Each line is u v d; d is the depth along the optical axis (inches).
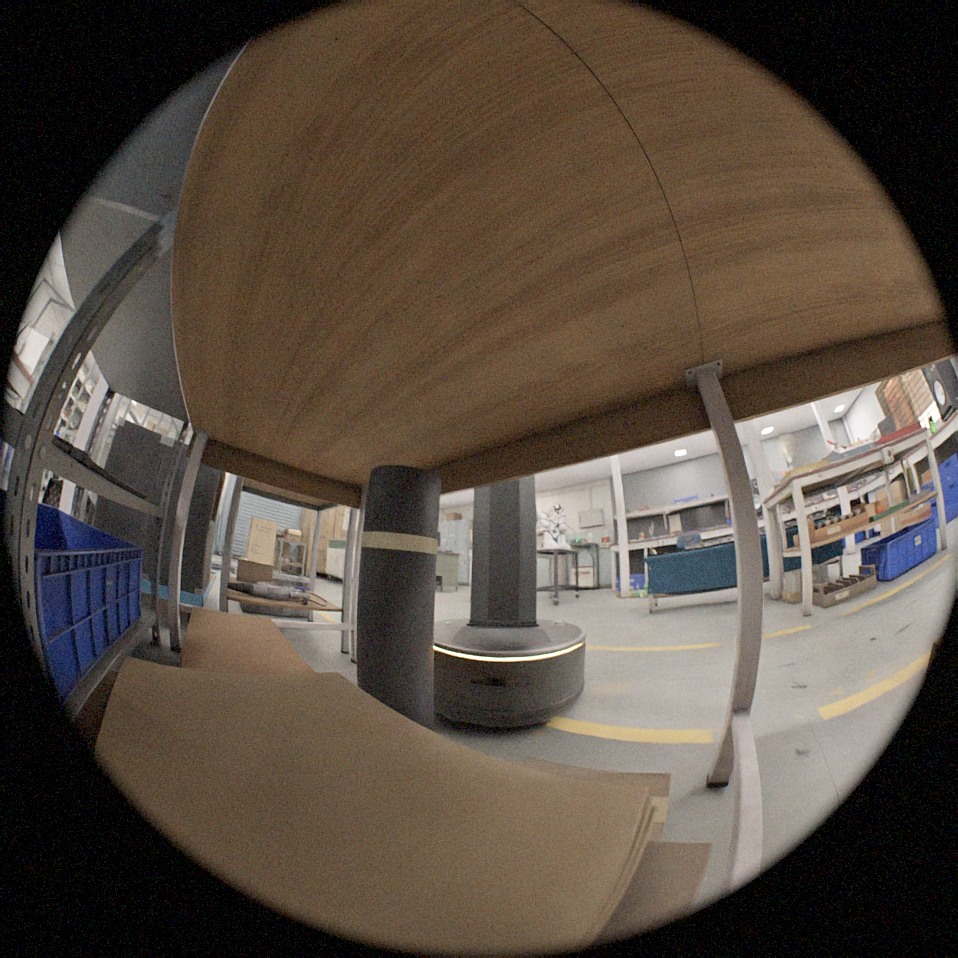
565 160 5.76
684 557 73.22
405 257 10.28
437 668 23.49
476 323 14.45
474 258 10.53
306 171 5.14
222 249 6.86
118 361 9.73
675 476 185.52
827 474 27.80
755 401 13.67
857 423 68.51
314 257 9.35
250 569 43.89
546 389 20.13
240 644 15.35
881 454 15.52
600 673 33.97
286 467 36.37
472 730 20.26
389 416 24.16
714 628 41.96
